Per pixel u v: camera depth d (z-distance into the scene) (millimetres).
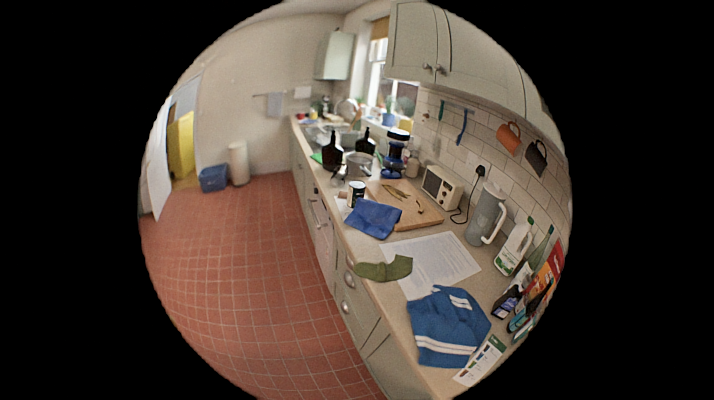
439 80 557
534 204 512
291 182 2805
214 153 2408
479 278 569
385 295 520
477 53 334
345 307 976
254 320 1125
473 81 419
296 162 2176
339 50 1734
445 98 894
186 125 2302
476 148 797
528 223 476
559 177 322
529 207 543
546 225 437
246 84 2041
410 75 693
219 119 2153
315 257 1760
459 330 382
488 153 733
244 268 1510
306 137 1620
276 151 2863
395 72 780
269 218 2114
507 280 543
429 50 529
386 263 621
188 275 1212
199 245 1568
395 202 878
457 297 505
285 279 1512
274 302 1309
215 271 1386
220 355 687
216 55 1332
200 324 851
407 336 409
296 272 1591
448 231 779
